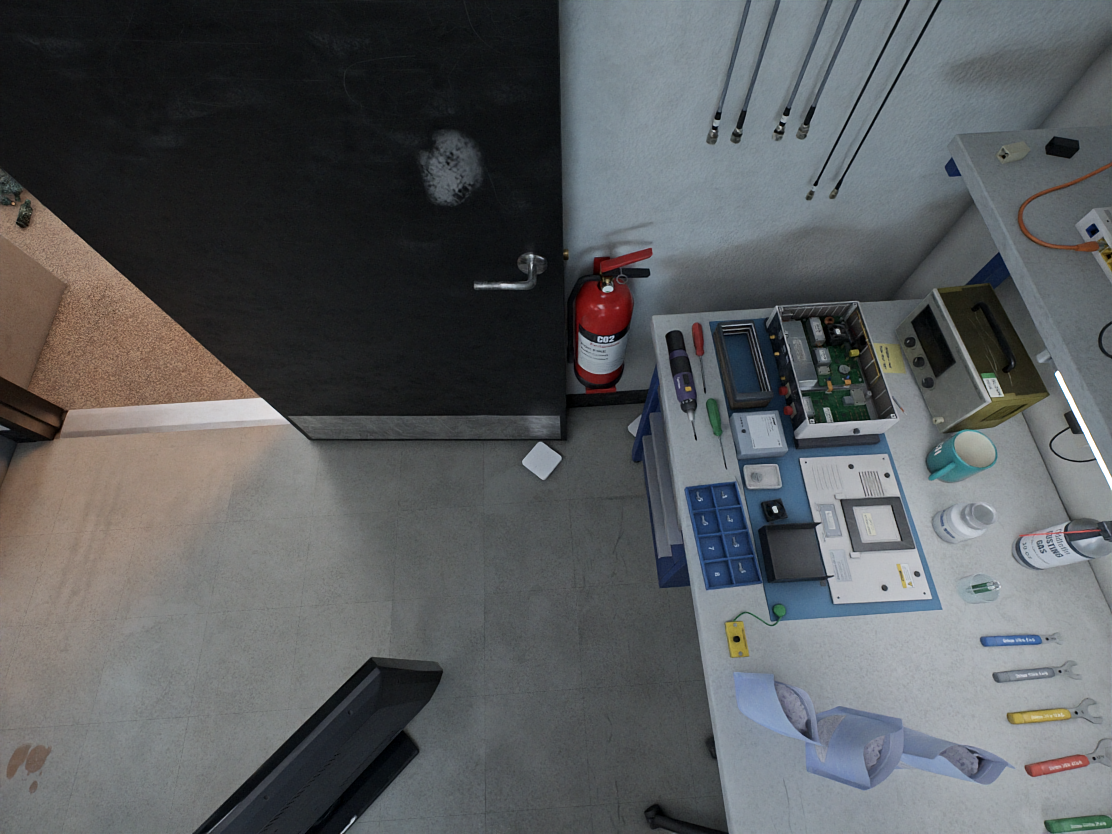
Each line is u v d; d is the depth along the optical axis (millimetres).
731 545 1079
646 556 1903
